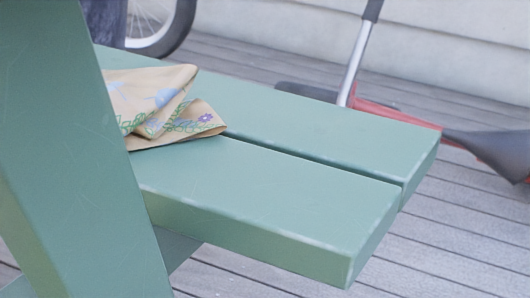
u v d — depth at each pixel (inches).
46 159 15.21
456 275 50.03
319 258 20.82
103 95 16.30
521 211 58.06
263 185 23.13
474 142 52.15
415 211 56.93
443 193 59.67
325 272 20.98
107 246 18.70
